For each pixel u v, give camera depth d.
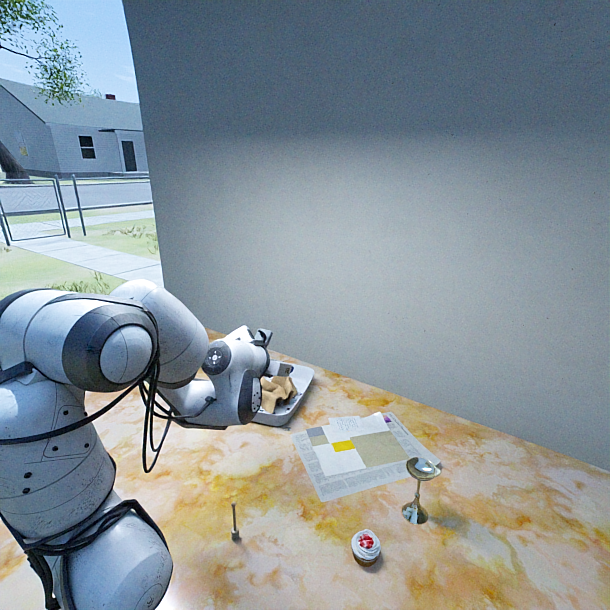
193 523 1.008
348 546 0.953
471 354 1.575
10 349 0.469
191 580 0.879
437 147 1.429
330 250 1.812
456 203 1.446
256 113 1.831
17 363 0.468
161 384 0.678
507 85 1.265
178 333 0.590
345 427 1.357
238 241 2.135
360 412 1.440
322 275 1.879
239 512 1.039
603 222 1.227
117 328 0.442
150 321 0.497
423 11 1.341
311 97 1.653
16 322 0.468
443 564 0.918
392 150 1.523
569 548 0.977
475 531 0.998
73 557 0.540
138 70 2.191
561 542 0.988
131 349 0.452
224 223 2.156
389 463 1.206
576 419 1.428
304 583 0.873
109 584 0.507
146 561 0.528
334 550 0.943
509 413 1.558
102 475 0.518
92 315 0.442
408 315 1.681
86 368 0.425
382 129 1.523
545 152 1.256
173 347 0.591
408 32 1.381
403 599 0.848
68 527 0.501
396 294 1.685
